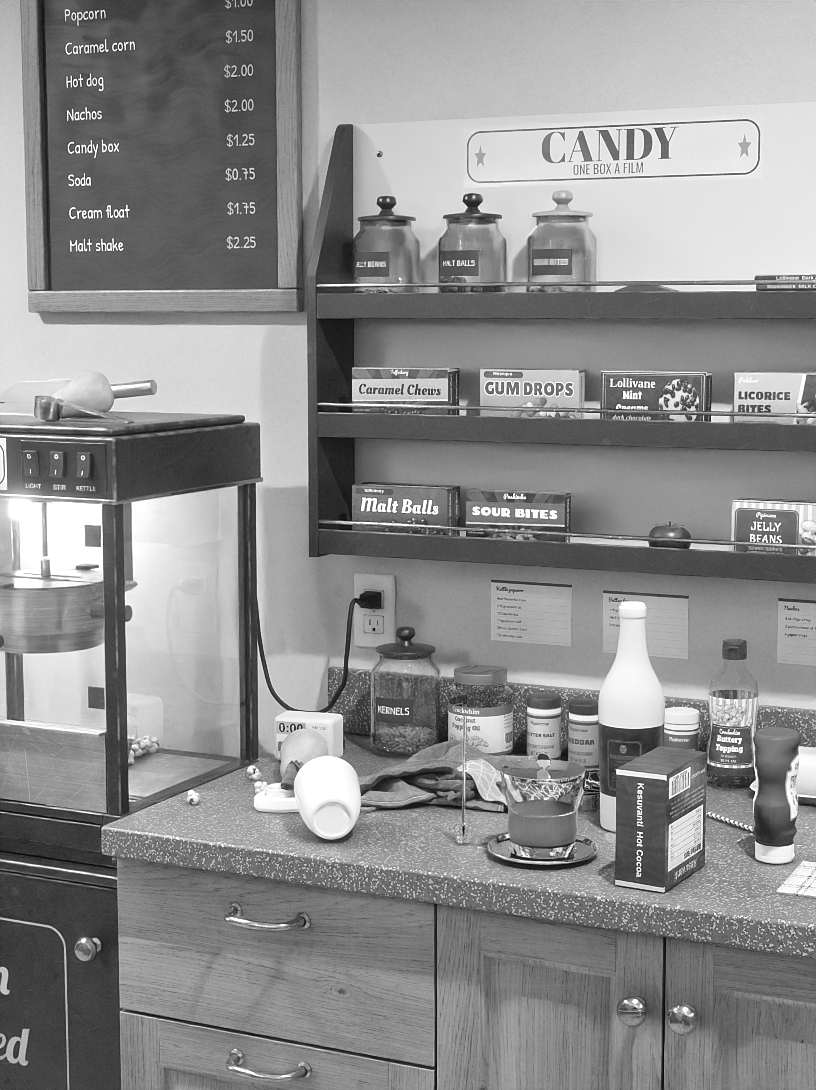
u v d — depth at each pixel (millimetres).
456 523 2762
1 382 3157
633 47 2626
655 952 2120
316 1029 2326
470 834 2312
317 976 2316
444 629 2854
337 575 2923
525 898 2154
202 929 2382
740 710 2558
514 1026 2210
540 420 2612
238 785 2606
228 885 2358
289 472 2939
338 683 2920
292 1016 2339
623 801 2130
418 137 2771
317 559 2935
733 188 2578
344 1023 2307
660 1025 2128
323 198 2770
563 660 2776
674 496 2664
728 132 2572
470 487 2798
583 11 2652
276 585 2972
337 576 2923
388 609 2885
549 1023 2189
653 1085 2140
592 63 2654
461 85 2743
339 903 2291
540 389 2674
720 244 2595
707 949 2093
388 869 2227
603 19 2640
